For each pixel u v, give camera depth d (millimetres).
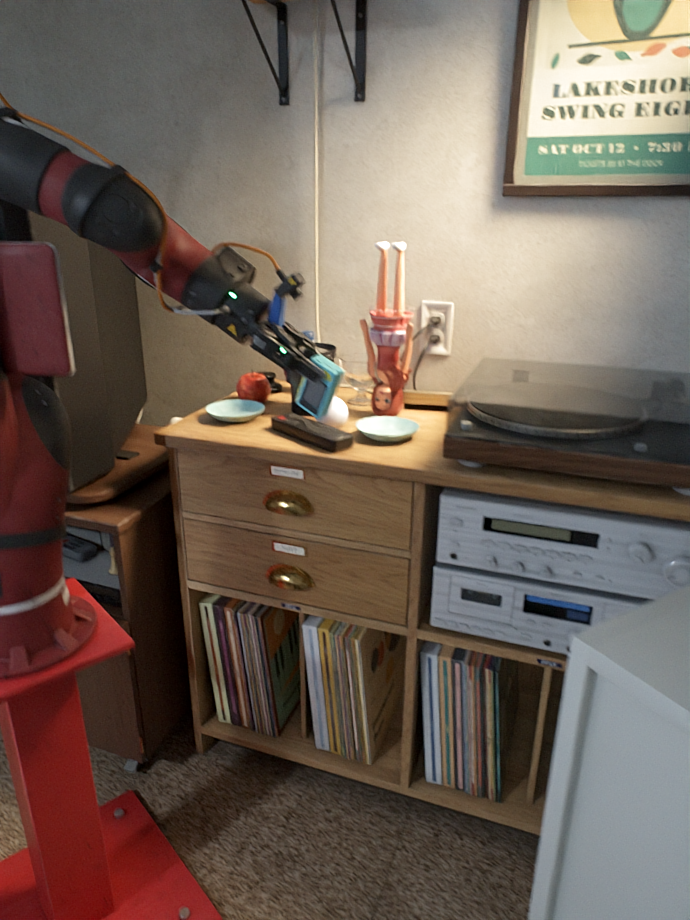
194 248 919
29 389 938
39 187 781
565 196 1294
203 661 1523
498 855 1339
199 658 1503
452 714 1326
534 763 1317
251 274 974
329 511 1227
